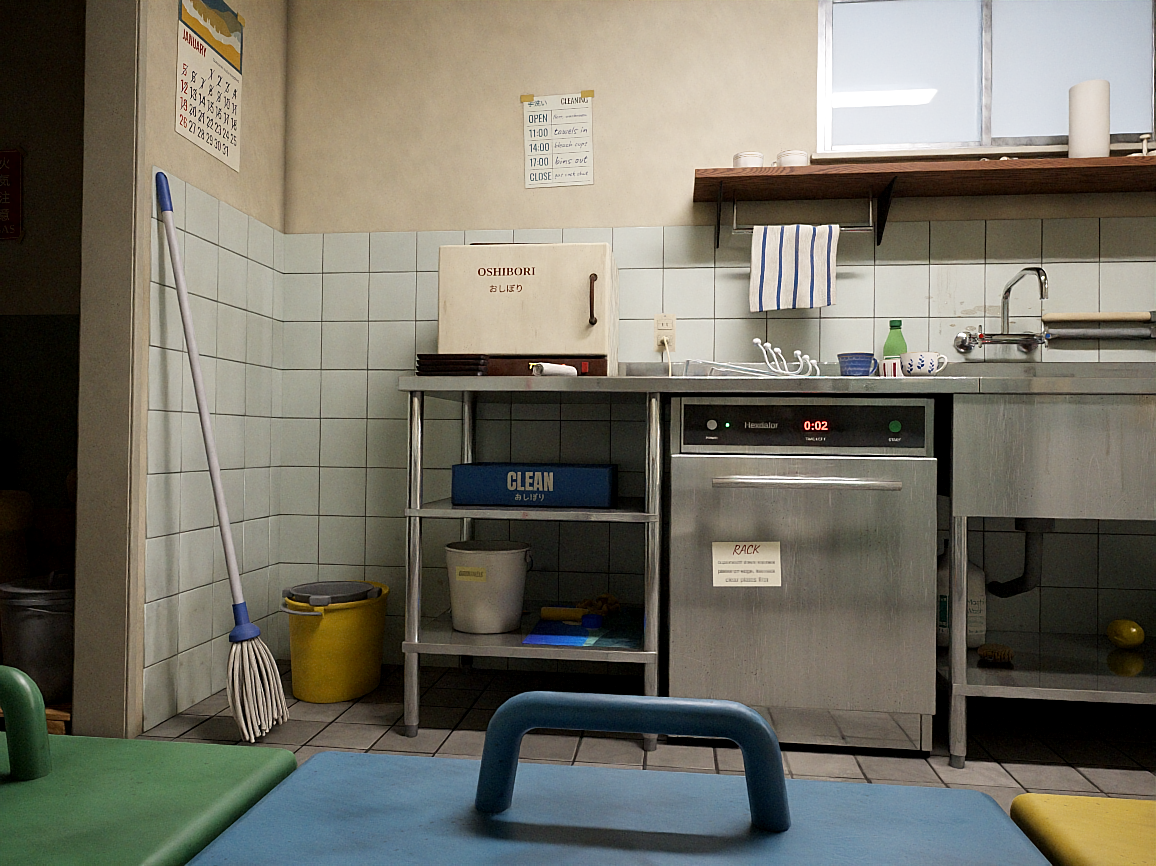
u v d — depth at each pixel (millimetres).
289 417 2589
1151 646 2128
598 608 2250
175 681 2054
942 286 2354
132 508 1873
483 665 2503
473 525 2449
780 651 1832
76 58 2698
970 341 2266
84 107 1894
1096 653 2050
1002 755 1857
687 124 2452
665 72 2462
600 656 1868
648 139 2466
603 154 2482
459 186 2535
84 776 286
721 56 2442
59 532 2382
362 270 2565
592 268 2072
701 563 1856
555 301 2083
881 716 1839
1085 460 1731
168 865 236
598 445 2469
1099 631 2292
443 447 2527
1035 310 2323
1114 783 1710
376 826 252
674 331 2445
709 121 2444
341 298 2573
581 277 2076
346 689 2184
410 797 273
